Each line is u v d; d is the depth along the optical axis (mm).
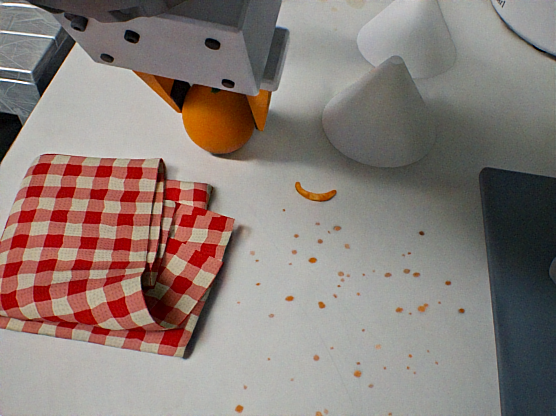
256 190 357
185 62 235
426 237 342
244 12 196
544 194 354
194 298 293
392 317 307
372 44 442
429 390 283
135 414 267
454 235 344
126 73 421
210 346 290
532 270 317
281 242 333
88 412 266
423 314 309
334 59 446
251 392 277
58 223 308
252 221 342
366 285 318
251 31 212
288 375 283
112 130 383
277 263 324
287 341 294
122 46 234
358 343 296
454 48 457
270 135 389
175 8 197
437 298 316
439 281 323
